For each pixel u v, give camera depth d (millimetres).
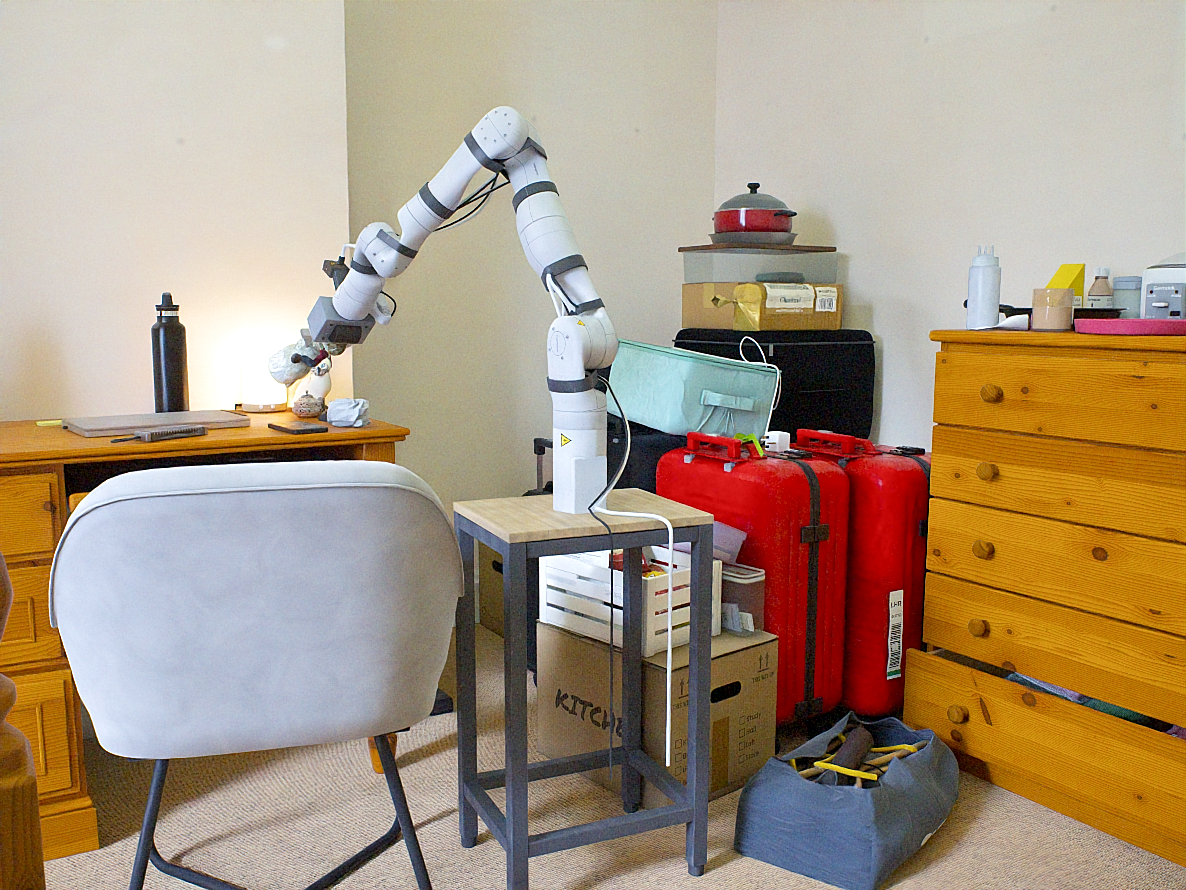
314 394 2424
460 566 1468
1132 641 1922
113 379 2400
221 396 2529
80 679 1362
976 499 2191
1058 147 2522
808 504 2282
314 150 2575
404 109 3059
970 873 1866
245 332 2541
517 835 1699
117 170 2353
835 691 2393
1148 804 1861
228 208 2487
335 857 1920
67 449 1834
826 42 3156
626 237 3500
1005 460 2125
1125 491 1914
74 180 2311
